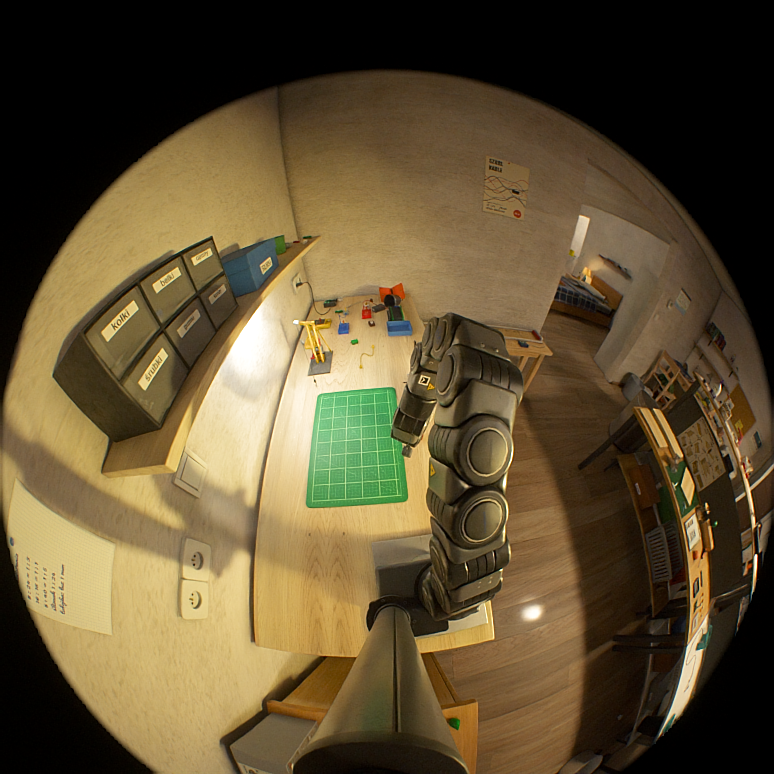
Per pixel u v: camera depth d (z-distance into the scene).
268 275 0.411
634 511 1.271
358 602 0.527
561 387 1.939
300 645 0.465
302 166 0.503
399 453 0.728
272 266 0.425
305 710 0.375
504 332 1.518
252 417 0.680
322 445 0.751
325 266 1.131
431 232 0.966
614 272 2.084
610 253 1.903
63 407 0.085
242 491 0.599
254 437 0.691
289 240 0.820
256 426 0.706
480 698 0.820
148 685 0.107
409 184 0.683
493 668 0.915
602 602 0.989
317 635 0.481
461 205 0.783
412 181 0.664
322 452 0.738
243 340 0.598
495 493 0.174
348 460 0.721
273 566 0.569
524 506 1.389
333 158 0.492
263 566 0.568
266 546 0.596
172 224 0.168
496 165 0.478
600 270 2.411
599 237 1.907
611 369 1.926
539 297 1.295
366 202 0.783
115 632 0.108
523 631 1.006
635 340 1.410
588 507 1.343
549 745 0.461
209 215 0.260
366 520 0.633
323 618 0.505
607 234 1.658
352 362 0.954
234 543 0.522
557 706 0.663
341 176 0.611
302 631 0.485
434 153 0.477
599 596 1.017
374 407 0.821
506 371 0.166
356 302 1.265
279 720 0.323
